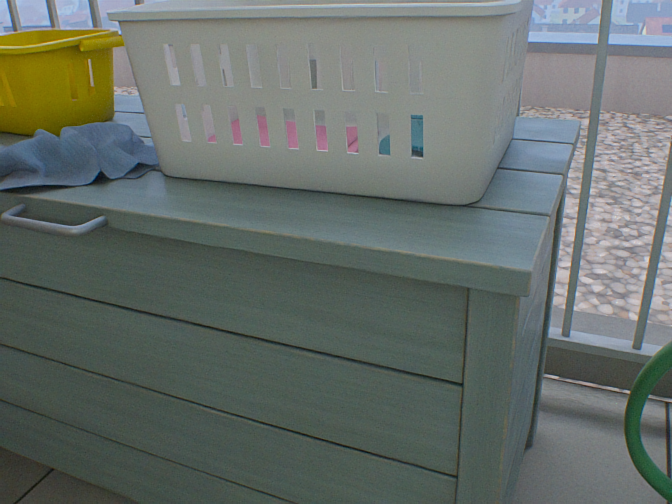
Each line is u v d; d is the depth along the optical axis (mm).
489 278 398
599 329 1001
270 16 452
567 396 964
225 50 677
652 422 900
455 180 470
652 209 1599
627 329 997
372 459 552
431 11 408
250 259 512
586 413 927
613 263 1346
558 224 720
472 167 465
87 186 568
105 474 758
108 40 740
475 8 397
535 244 417
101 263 592
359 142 484
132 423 685
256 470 628
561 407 942
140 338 615
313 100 481
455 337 461
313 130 494
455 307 451
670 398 939
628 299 1210
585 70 2481
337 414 546
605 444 867
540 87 2582
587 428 898
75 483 847
